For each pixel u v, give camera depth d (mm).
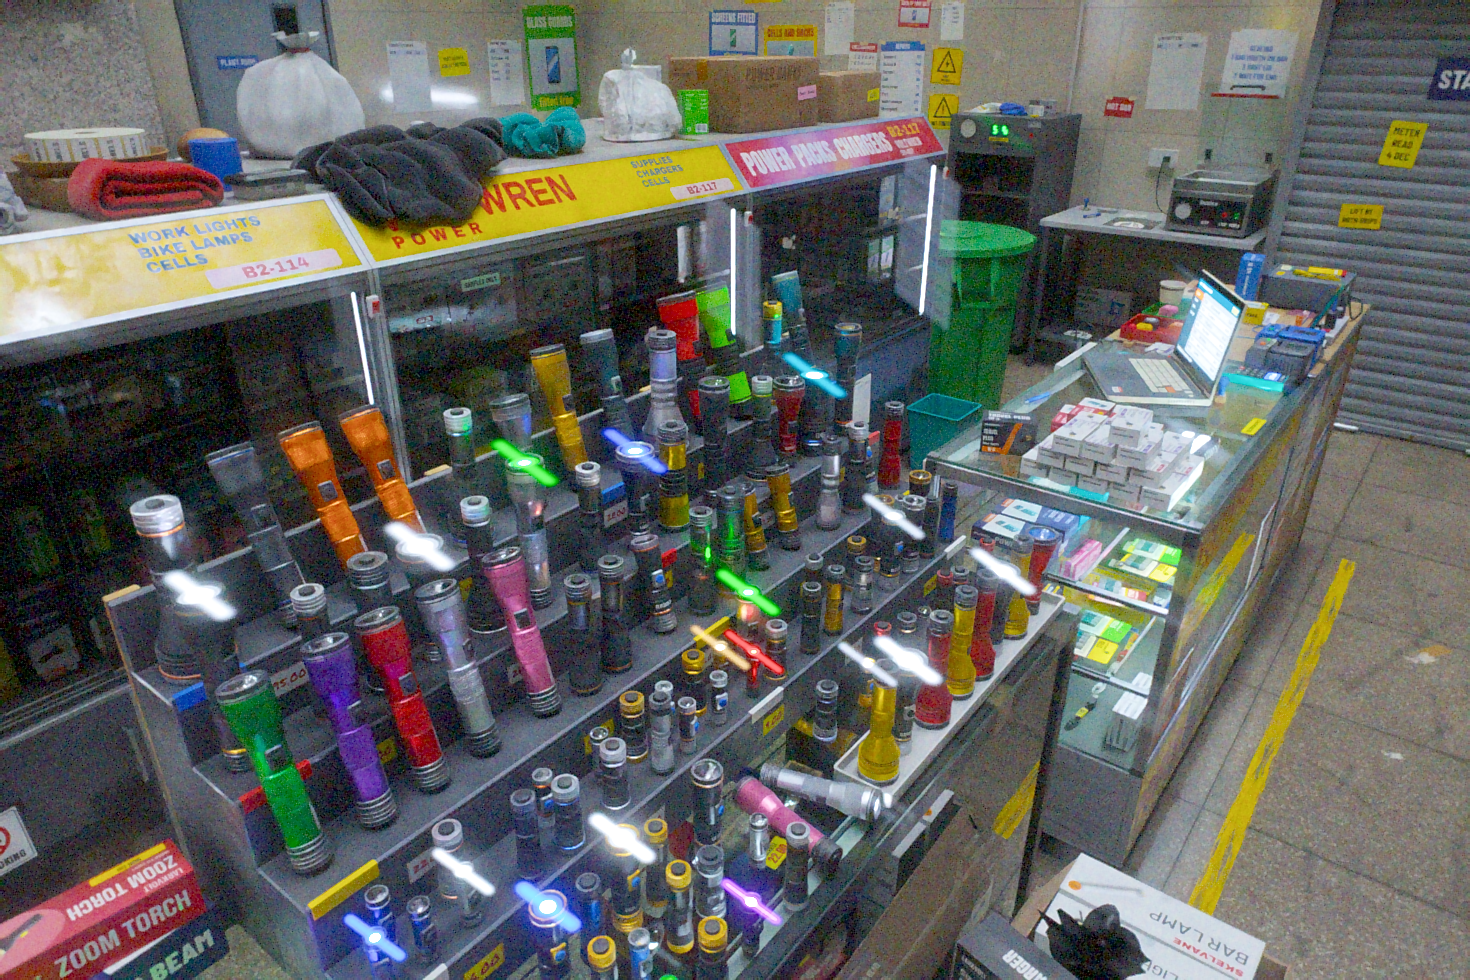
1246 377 2441
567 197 2462
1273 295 3112
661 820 918
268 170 2019
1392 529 3689
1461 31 3927
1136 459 1816
